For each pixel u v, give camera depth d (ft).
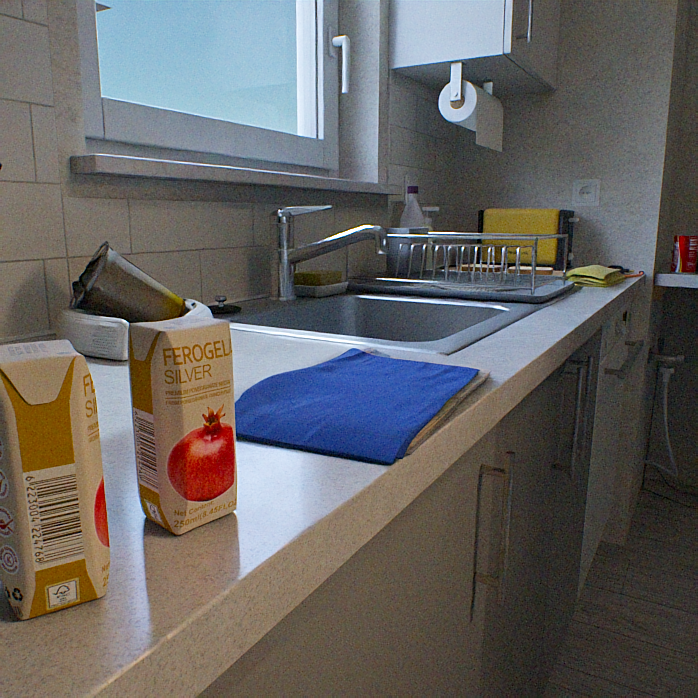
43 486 0.753
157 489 0.989
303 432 1.420
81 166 2.764
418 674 1.826
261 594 0.925
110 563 0.922
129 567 0.912
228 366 1.014
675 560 6.293
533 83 5.823
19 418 0.726
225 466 1.037
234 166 4.341
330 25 5.043
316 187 4.218
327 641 1.317
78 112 2.818
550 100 6.182
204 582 0.876
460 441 1.650
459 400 1.696
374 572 1.482
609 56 5.837
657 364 7.354
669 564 6.220
